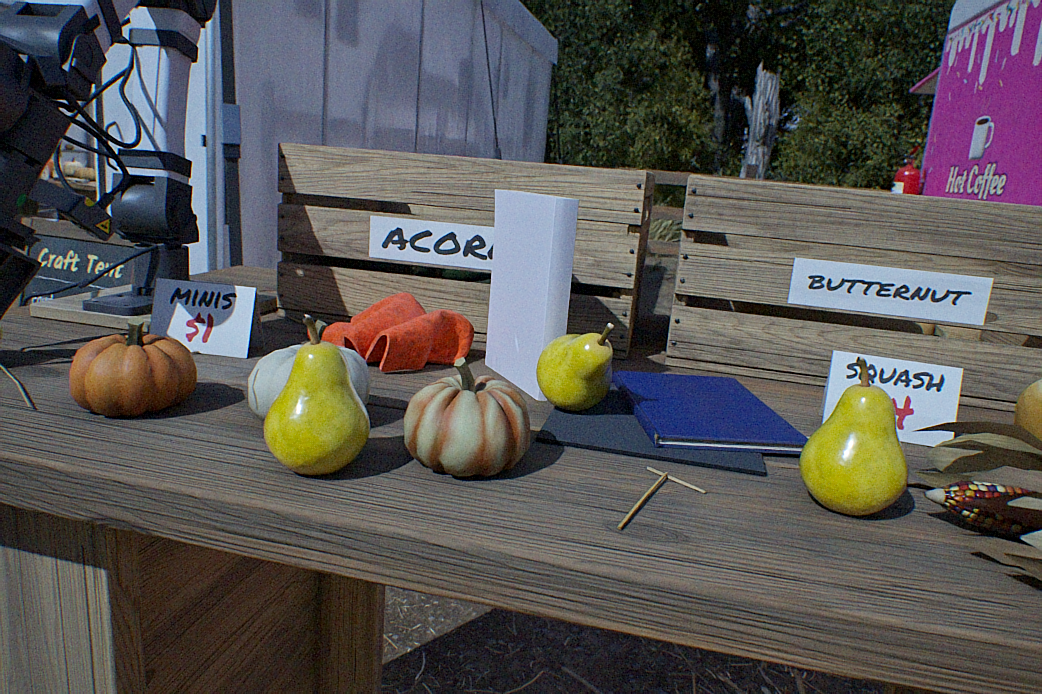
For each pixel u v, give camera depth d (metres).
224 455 0.518
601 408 0.680
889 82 11.343
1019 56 3.268
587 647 1.792
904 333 0.799
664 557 0.428
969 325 0.780
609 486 0.520
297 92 2.865
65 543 0.623
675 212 8.234
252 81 2.575
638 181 0.829
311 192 0.910
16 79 0.615
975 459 0.566
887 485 0.477
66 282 2.170
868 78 11.621
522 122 6.605
